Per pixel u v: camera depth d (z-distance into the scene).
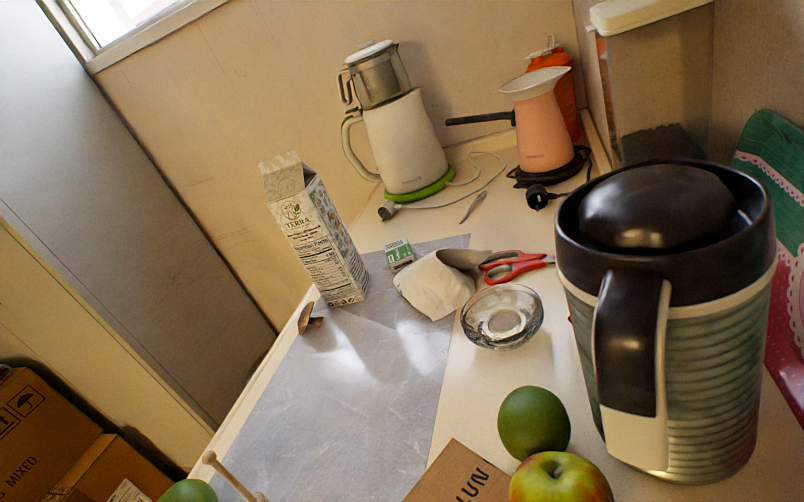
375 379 0.528
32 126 1.040
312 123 1.139
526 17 0.882
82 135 1.146
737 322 0.228
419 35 0.949
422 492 0.382
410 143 0.899
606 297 0.216
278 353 0.655
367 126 0.917
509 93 0.725
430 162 0.930
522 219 0.722
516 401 0.362
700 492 0.309
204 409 1.345
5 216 0.960
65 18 1.155
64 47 1.143
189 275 1.380
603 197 0.257
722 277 0.210
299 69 1.060
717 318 0.223
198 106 1.190
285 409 0.543
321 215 0.614
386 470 0.417
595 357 0.216
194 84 1.152
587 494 0.279
